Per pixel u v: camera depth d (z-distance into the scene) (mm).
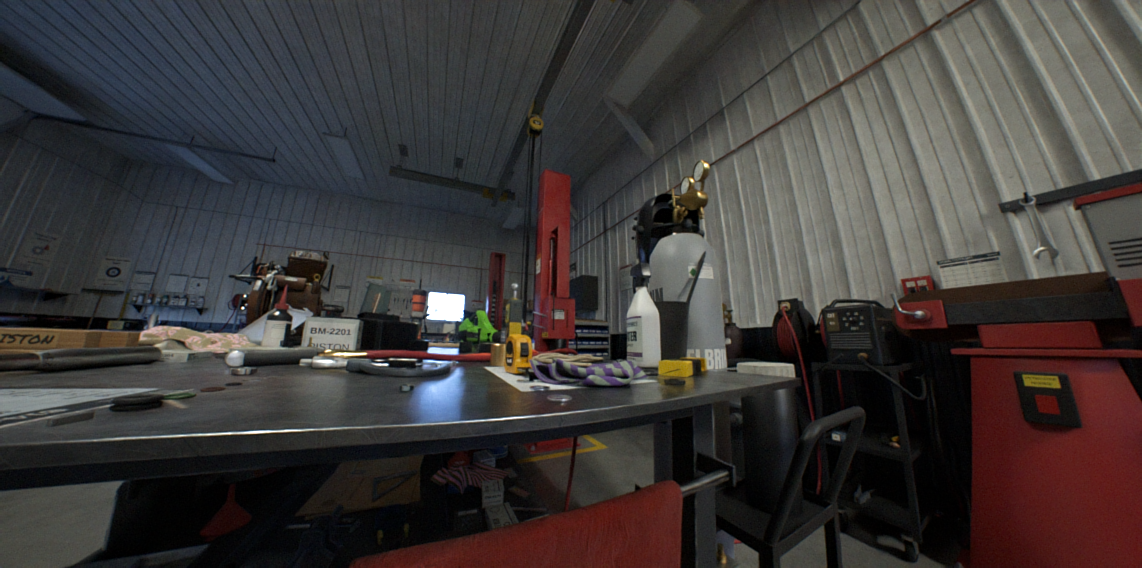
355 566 180
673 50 2545
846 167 1742
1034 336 845
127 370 292
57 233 3654
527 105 3739
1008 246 1116
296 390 250
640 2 2451
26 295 3382
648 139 3725
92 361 286
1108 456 664
